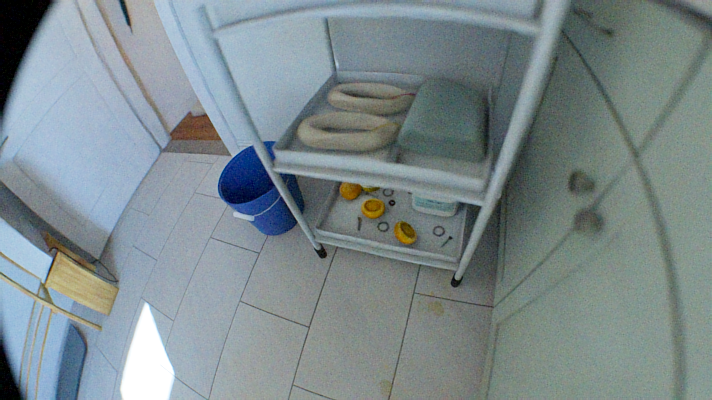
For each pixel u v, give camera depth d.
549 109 0.526
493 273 0.901
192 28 0.561
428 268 0.911
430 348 0.775
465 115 0.526
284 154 0.508
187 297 0.816
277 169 0.530
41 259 0.330
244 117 0.403
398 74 0.654
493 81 0.623
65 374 0.463
